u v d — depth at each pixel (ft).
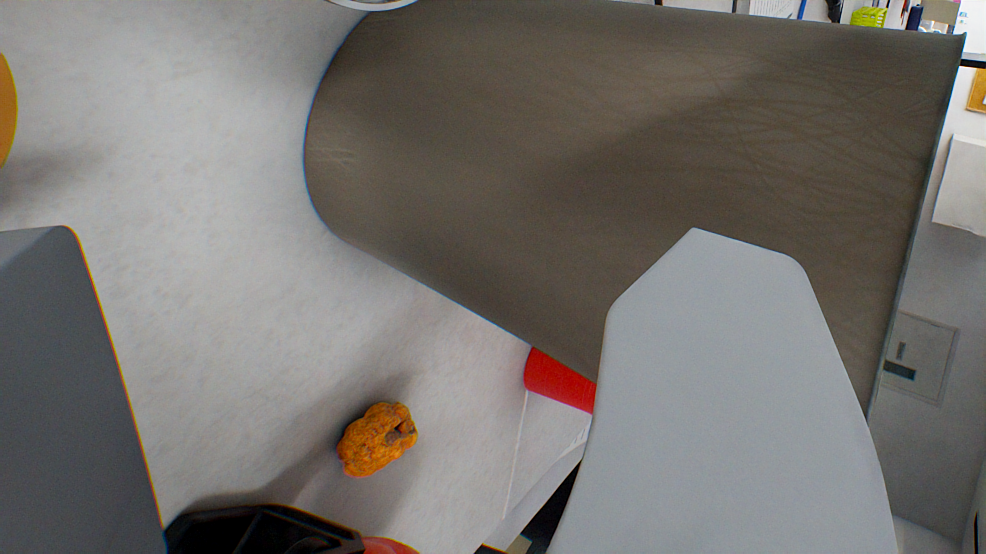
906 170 0.966
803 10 4.315
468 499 2.040
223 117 1.080
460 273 1.140
